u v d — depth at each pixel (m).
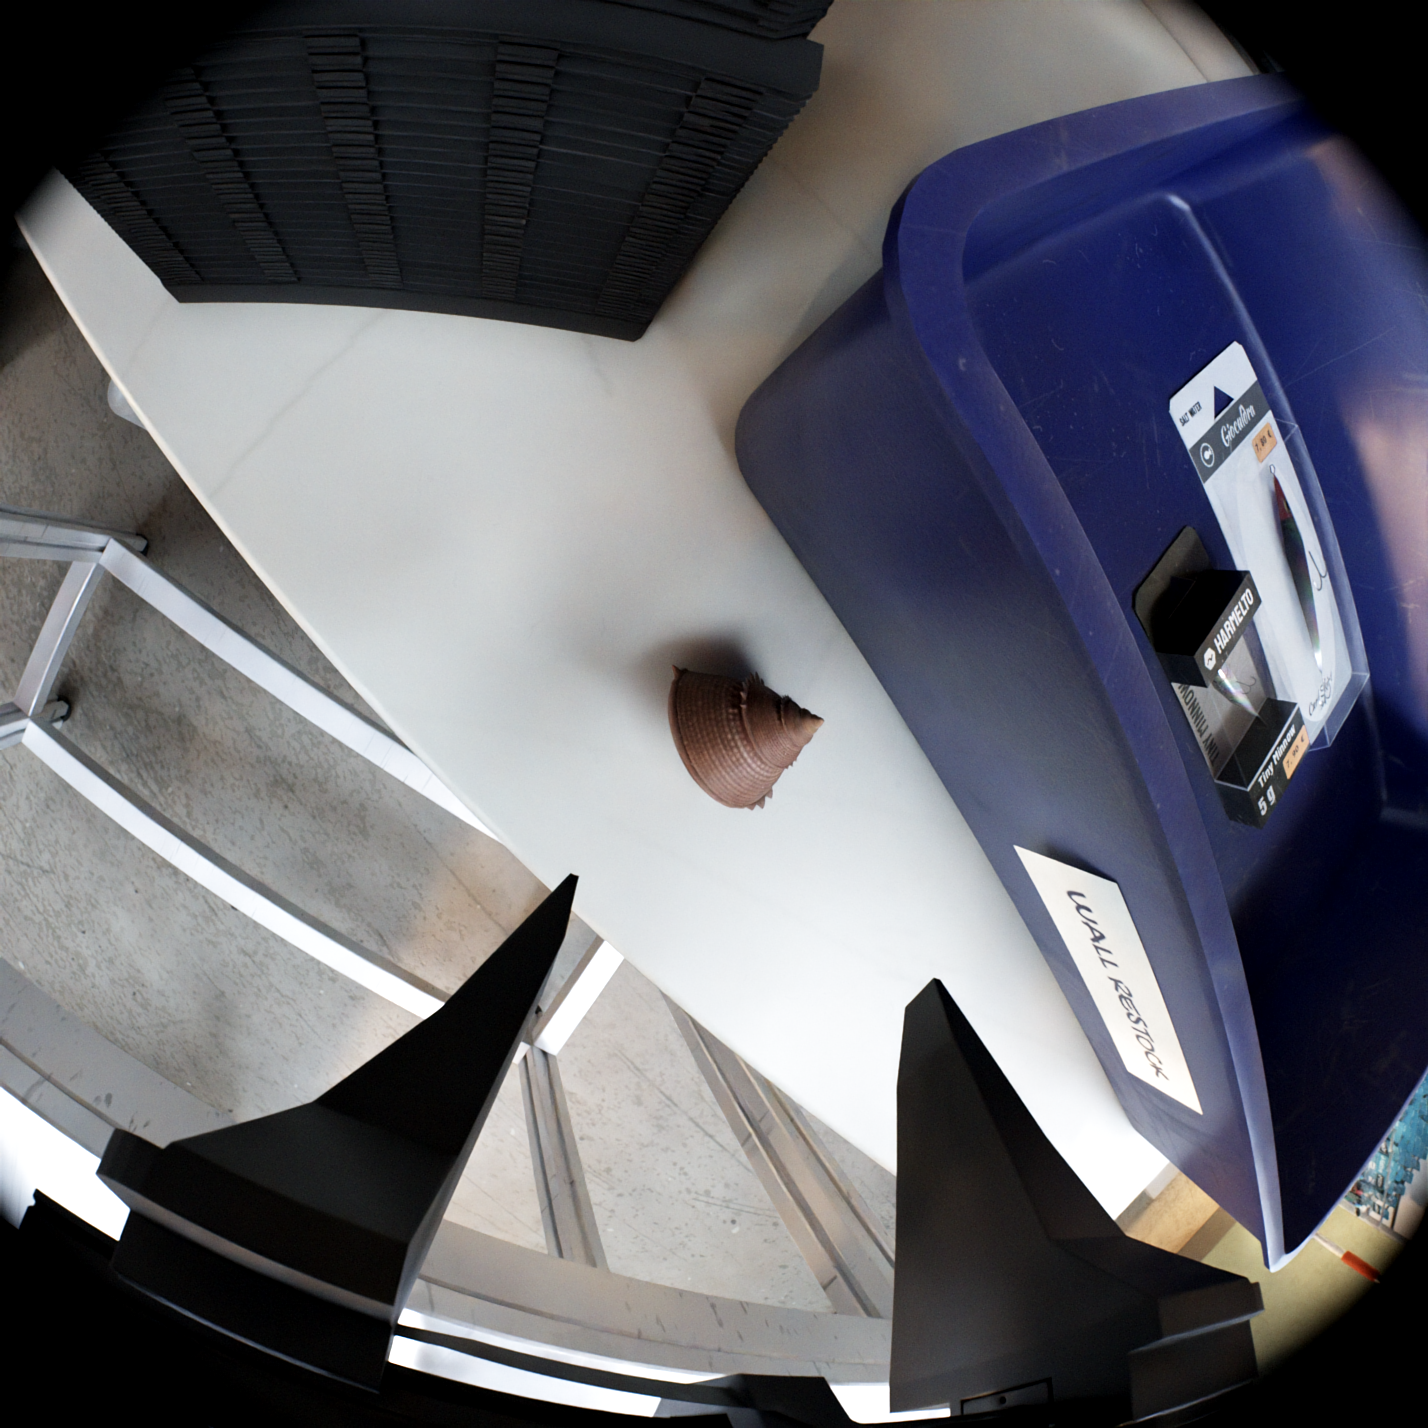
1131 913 0.144
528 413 0.169
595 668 0.183
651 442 0.179
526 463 0.171
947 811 0.218
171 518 0.834
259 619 0.897
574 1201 0.671
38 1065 0.142
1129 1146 0.283
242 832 0.926
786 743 0.174
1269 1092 0.248
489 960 0.096
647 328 0.174
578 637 0.181
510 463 0.170
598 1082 1.133
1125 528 0.220
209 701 0.889
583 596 0.180
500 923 1.053
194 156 0.077
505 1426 0.051
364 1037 1.014
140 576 0.721
